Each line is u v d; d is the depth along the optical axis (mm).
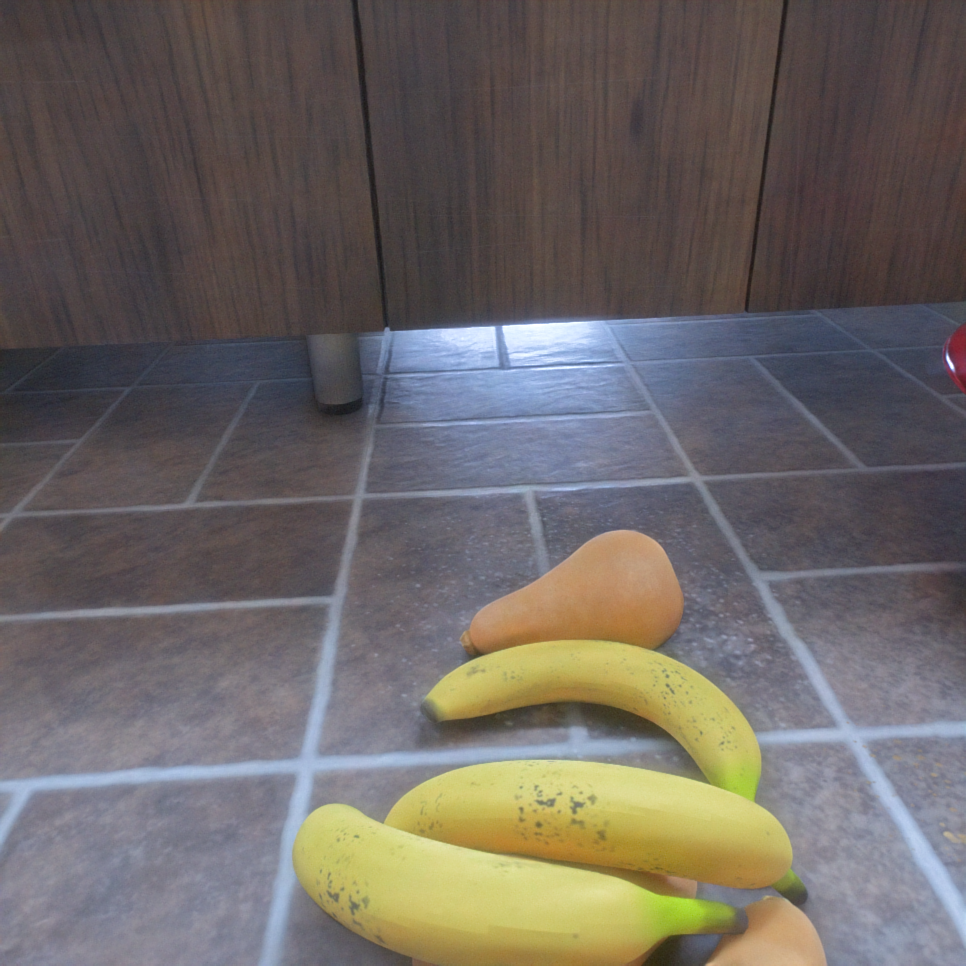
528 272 641
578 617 421
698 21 563
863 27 570
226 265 629
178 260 625
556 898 220
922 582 499
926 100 594
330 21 554
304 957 306
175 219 611
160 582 530
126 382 867
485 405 775
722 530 560
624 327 973
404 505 608
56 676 452
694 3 558
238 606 503
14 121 575
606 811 260
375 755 392
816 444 673
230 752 397
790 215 629
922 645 448
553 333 963
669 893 291
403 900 227
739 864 263
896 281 658
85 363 927
